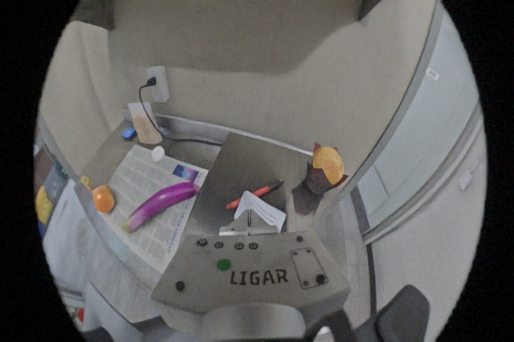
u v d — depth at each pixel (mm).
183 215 306
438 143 349
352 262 976
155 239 247
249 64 315
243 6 212
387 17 122
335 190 299
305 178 306
